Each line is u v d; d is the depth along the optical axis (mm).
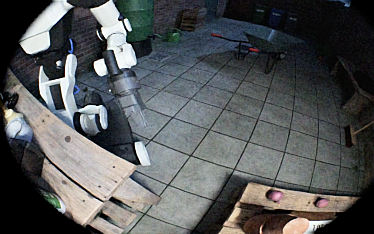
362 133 1400
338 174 1025
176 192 922
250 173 1075
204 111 1524
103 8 416
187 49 2552
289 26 4819
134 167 300
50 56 457
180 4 2955
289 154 1213
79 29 1486
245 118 1498
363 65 1774
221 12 5078
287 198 670
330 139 1351
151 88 1714
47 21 286
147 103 1537
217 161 1142
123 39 549
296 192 696
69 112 566
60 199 184
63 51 510
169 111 1484
